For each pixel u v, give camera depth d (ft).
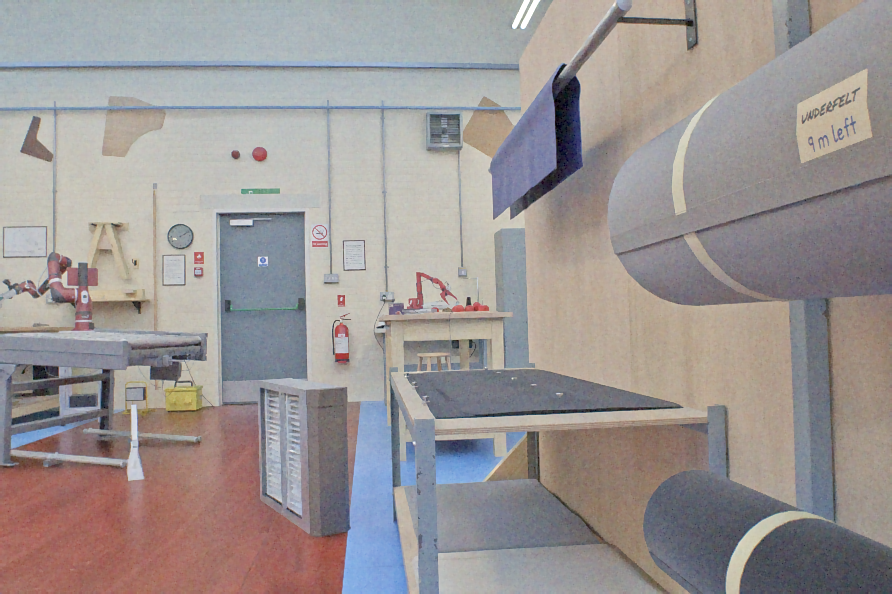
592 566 5.825
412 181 24.199
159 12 23.494
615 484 6.340
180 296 23.195
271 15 23.905
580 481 7.411
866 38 1.450
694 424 4.660
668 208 2.409
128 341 13.178
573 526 6.884
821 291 2.013
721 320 4.362
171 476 12.129
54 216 22.768
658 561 2.961
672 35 4.941
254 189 23.594
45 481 11.843
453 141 24.313
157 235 23.194
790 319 3.408
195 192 23.386
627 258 2.916
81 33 23.182
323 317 23.680
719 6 4.265
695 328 4.718
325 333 23.665
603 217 6.517
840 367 3.240
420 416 4.692
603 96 6.425
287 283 23.918
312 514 8.505
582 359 7.262
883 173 1.405
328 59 24.057
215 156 23.506
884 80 1.366
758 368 3.948
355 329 23.780
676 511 2.807
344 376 23.675
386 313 23.916
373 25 24.276
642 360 5.658
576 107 5.877
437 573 4.064
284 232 23.978
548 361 8.648
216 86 23.604
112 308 22.939
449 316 12.996
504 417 4.531
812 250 1.789
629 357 5.942
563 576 5.615
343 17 24.173
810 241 1.764
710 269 2.342
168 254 23.208
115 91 23.230
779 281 2.082
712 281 2.425
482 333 13.376
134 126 23.225
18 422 19.864
